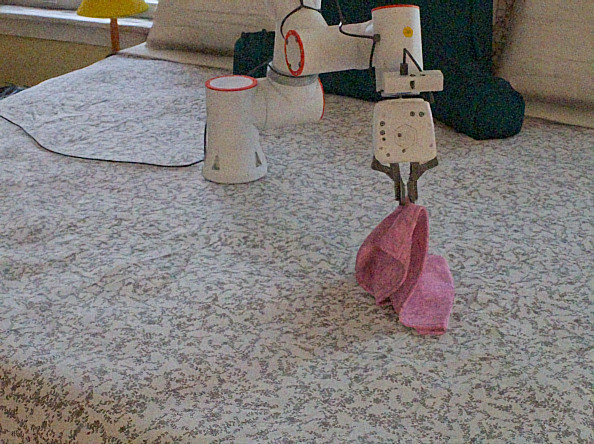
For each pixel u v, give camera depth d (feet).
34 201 6.569
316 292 5.365
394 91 4.603
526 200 6.520
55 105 8.583
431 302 5.160
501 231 6.055
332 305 5.223
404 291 5.053
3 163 7.283
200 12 9.905
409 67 4.913
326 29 5.151
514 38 8.510
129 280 5.488
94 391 4.446
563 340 4.843
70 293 5.369
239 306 5.203
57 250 5.878
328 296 5.314
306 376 4.580
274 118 6.768
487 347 4.789
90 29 12.346
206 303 5.240
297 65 5.142
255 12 9.623
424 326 4.954
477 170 6.977
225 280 5.483
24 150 7.535
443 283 5.347
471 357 4.720
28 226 6.154
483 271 5.575
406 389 4.441
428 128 4.972
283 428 4.217
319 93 6.839
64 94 8.952
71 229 6.164
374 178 6.891
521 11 8.496
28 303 5.230
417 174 5.026
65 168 7.154
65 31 12.588
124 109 8.520
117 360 4.726
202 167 6.922
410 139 4.969
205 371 4.626
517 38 8.482
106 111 8.455
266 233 6.022
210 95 6.626
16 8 13.073
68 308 5.217
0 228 6.164
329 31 5.140
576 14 8.146
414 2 8.219
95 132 7.914
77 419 4.328
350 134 7.809
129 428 4.249
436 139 7.652
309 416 4.288
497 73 8.713
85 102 8.667
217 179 6.807
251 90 6.621
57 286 5.433
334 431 4.187
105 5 11.138
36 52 13.096
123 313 5.154
